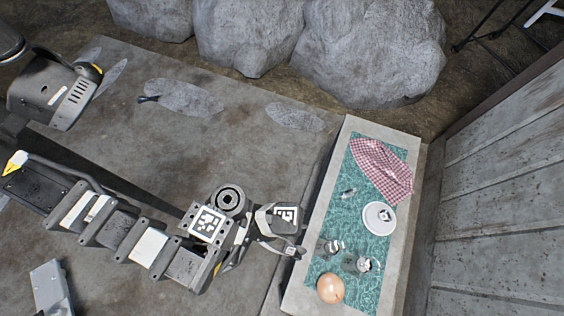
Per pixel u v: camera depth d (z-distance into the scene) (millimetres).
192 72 2006
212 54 1945
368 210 771
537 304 688
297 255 505
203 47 1976
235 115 1829
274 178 1617
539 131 887
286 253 499
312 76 1958
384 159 860
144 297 1307
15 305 1280
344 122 944
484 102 1269
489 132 1152
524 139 939
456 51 2139
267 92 1931
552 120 852
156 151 1686
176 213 987
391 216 738
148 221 252
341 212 791
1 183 267
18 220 1467
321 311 672
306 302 680
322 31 1693
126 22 2166
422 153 1721
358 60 1673
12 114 344
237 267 1380
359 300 684
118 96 1884
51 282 1199
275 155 1691
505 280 803
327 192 820
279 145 1726
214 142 1726
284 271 1250
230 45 1859
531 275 729
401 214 793
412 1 1636
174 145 1709
